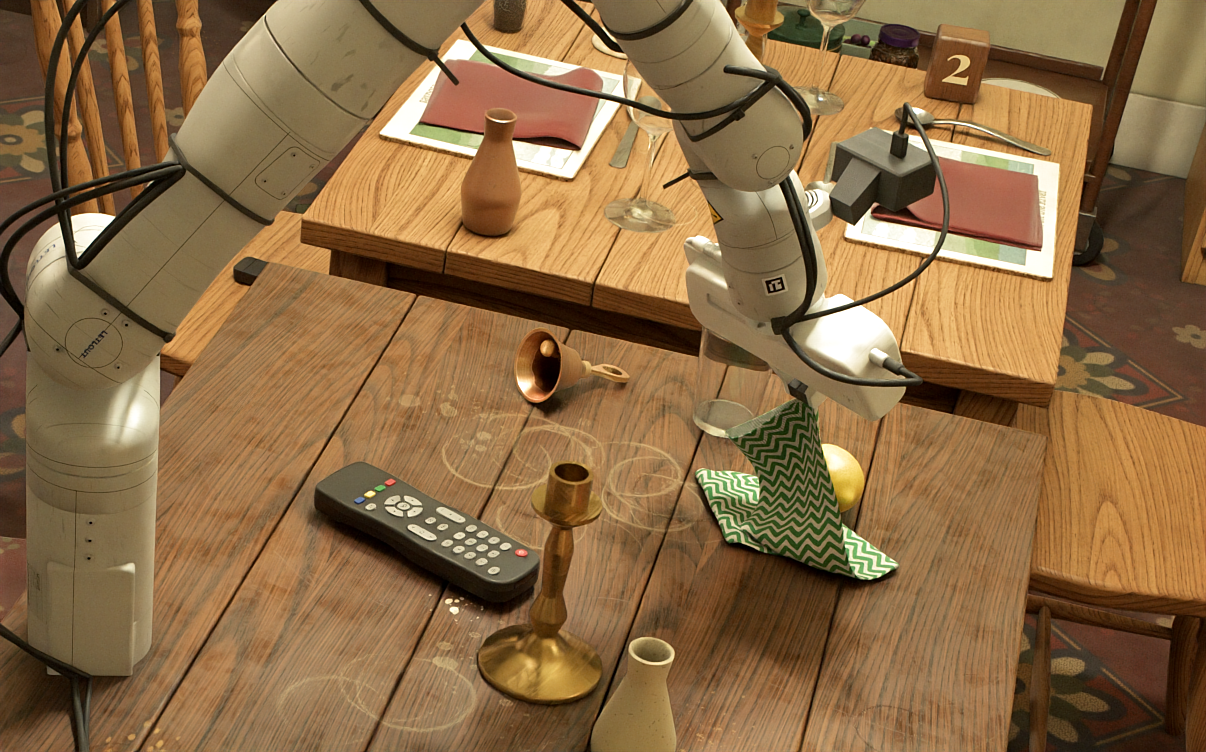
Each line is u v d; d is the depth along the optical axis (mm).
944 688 1830
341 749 1695
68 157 2582
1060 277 2404
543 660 1768
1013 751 3006
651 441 2071
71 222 1503
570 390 2125
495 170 2299
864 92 2723
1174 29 4298
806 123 1637
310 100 1453
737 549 1952
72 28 2582
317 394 2074
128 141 2745
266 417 2035
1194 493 2656
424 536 1867
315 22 1435
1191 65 4328
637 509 1983
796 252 1734
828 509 1913
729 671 1818
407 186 2411
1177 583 2508
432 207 2380
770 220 1700
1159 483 2666
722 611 1880
